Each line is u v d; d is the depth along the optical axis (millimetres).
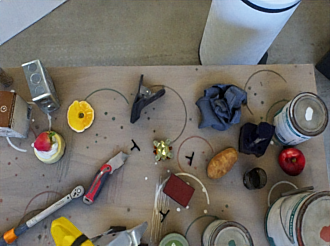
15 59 1619
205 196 810
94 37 1675
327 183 840
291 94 886
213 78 879
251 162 837
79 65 1637
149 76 867
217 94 840
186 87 868
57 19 1681
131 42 1685
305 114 746
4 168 789
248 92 878
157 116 845
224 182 821
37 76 741
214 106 822
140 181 806
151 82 864
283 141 833
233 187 820
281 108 826
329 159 1629
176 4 1751
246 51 1308
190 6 1755
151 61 1670
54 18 1681
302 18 1791
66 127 821
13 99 718
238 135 850
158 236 781
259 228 803
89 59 1648
